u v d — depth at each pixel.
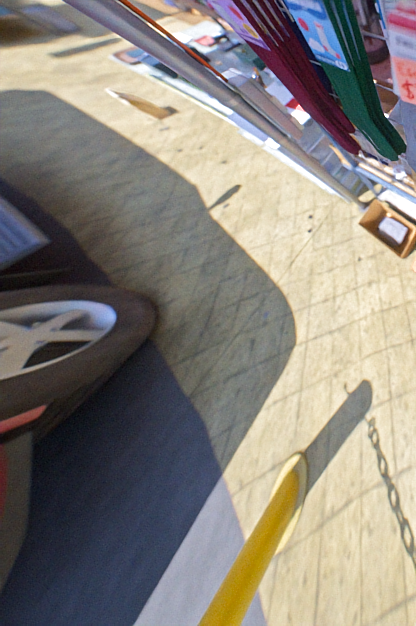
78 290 1.382
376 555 0.973
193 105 2.561
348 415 1.110
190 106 2.555
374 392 1.130
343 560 0.980
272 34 0.312
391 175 0.985
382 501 1.009
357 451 1.064
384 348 1.199
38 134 2.459
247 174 1.940
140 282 1.566
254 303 1.392
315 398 1.152
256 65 1.471
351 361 1.192
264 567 0.896
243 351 1.285
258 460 1.104
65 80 2.957
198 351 1.322
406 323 1.239
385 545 0.976
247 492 1.076
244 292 1.433
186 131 2.330
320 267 1.447
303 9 0.223
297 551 1.003
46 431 1.128
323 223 1.608
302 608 0.965
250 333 1.319
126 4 0.399
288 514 0.987
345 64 0.264
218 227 1.697
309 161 0.867
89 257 1.709
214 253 1.593
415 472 1.023
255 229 1.649
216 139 2.225
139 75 2.964
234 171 1.975
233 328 1.345
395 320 1.252
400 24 0.156
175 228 1.739
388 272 1.381
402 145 0.469
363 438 1.076
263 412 1.163
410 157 0.374
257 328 1.326
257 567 0.871
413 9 0.159
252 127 0.946
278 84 1.083
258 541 0.893
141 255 1.663
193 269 1.556
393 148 0.464
